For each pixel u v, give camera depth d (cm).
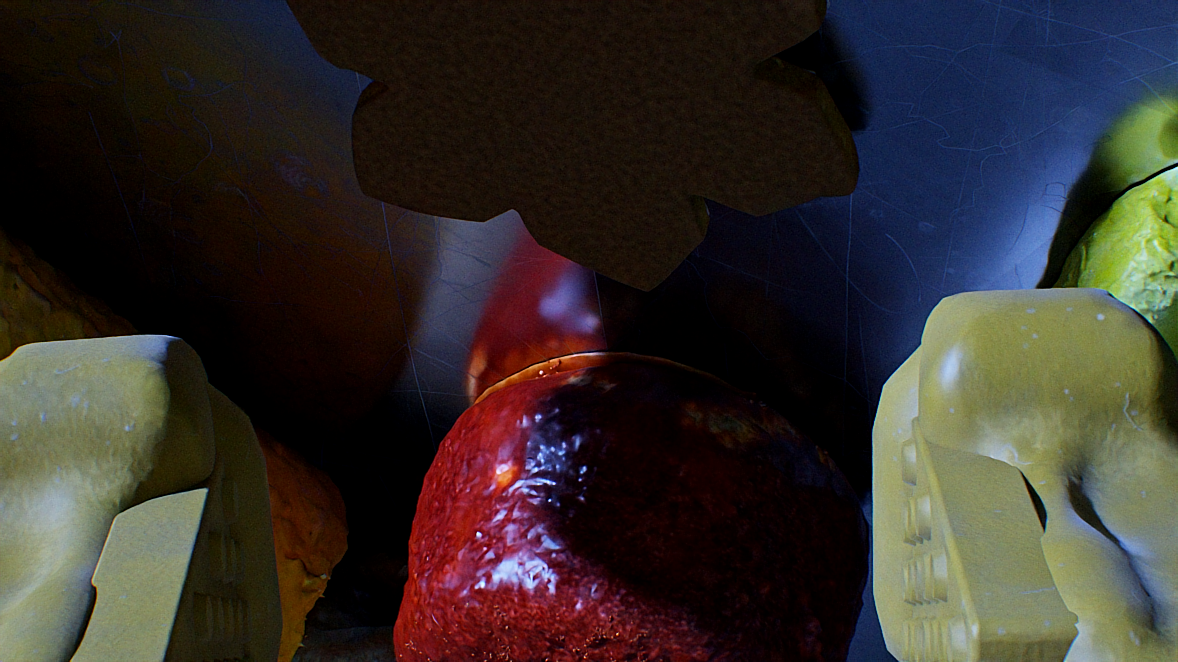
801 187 31.7
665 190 32.6
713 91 30.4
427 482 39.7
